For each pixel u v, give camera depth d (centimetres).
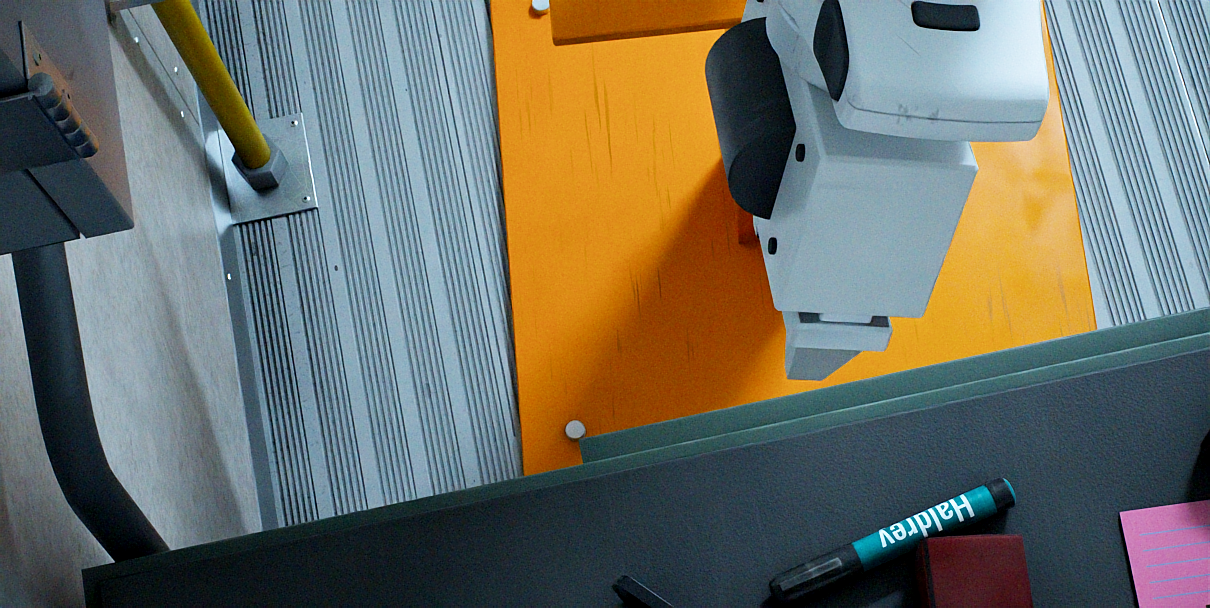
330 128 209.5
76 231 92.9
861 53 65.9
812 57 72.1
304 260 205.3
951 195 71.7
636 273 201.1
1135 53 206.5
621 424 196.6
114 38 169.7
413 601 114.3
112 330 147.8
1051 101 203.8
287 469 198.9
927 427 115.5
